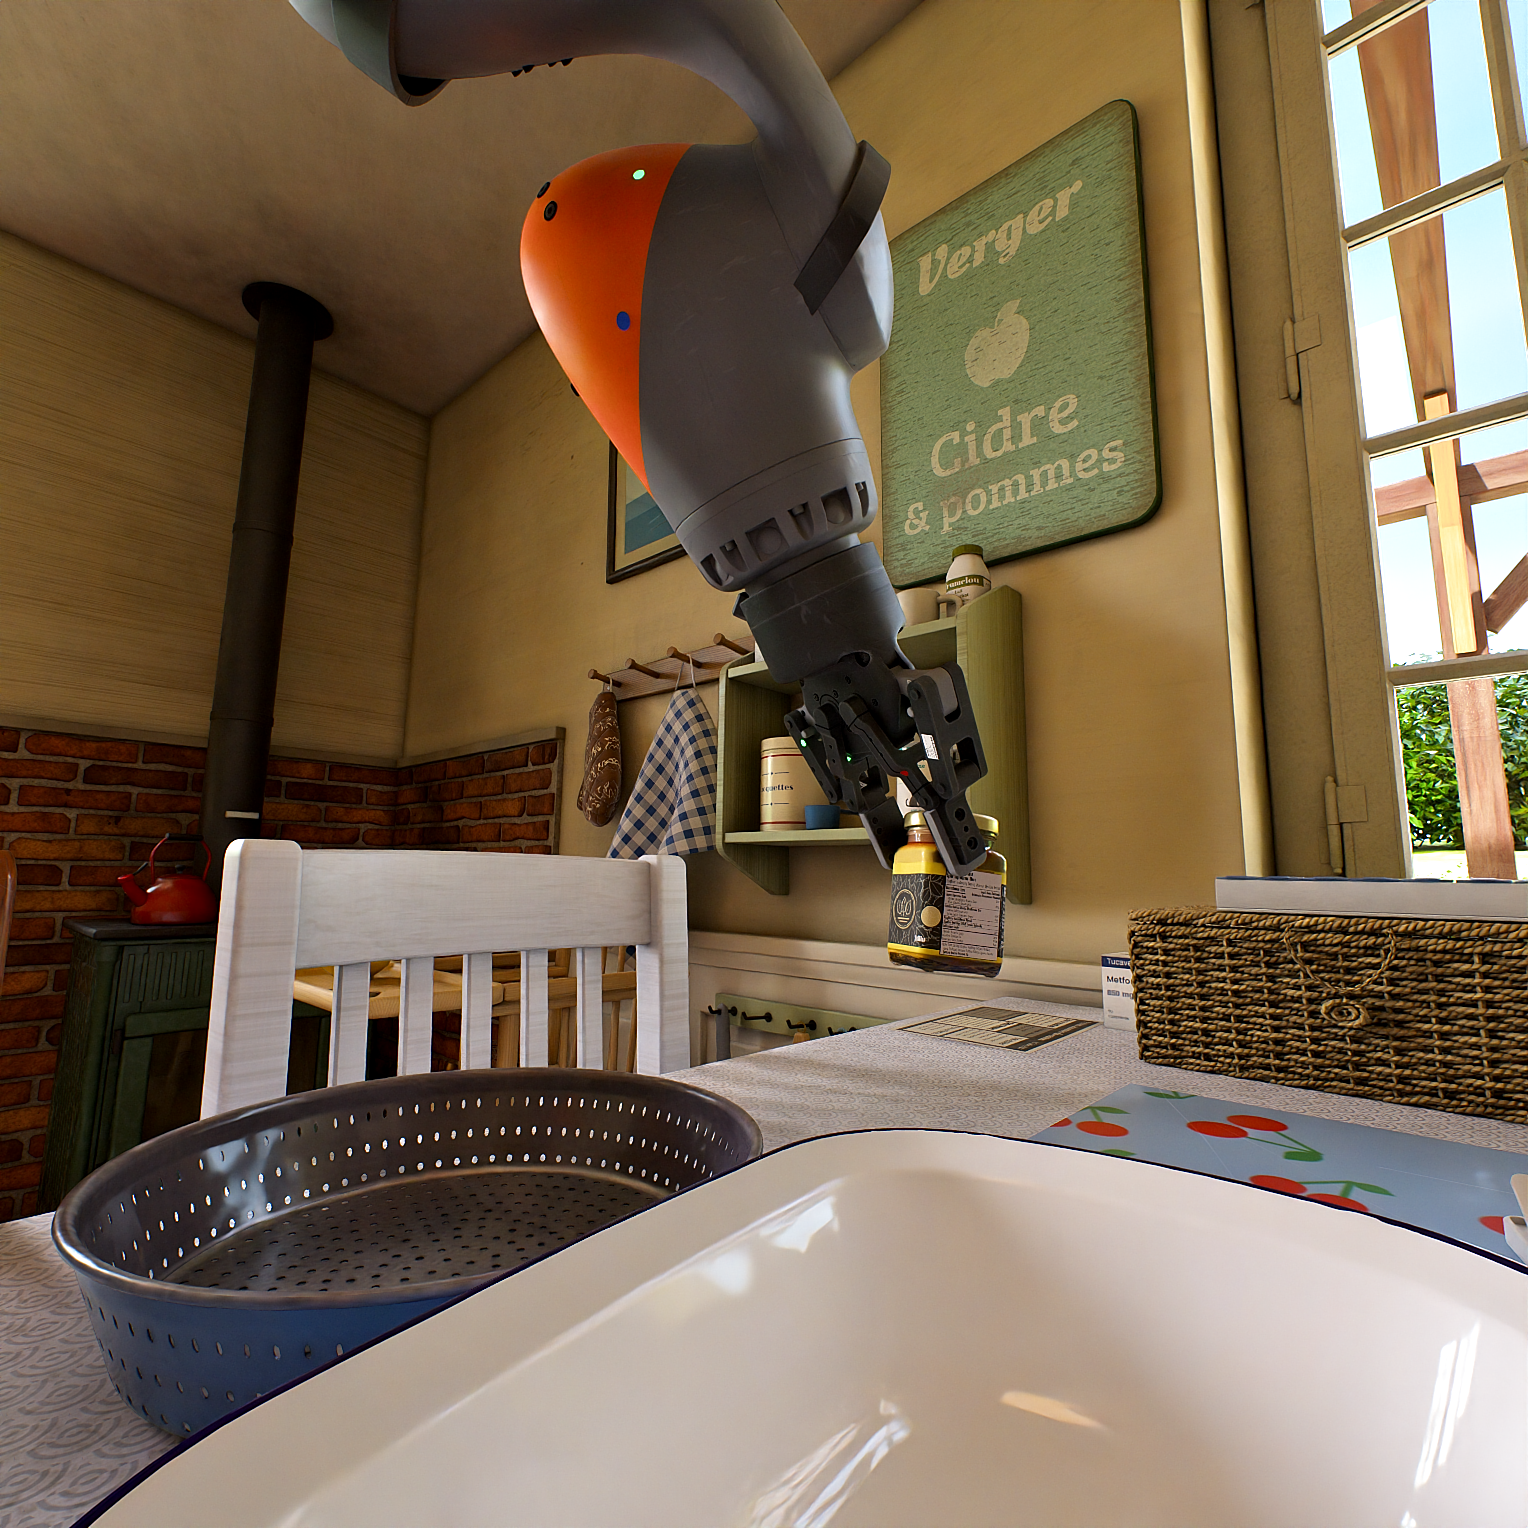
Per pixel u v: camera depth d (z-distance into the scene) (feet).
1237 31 3.853
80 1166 4.824
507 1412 0.482
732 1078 1.931
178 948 5.298
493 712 7.038
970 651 3.259
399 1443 0.432
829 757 1.410
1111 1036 2.543
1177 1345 0.694
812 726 1.492
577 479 6.532
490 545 7.466
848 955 3.967
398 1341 0.487
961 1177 0.836
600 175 1.084
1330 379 3.371
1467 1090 1.728
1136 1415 0.684
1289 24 3.652
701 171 1.047
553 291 1.138
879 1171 0.838
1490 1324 0.568
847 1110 1.693
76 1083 5.106
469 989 1.906
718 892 4.829
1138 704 3.275
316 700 7.699
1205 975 2.098
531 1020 2.002
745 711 4.310
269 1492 0.388
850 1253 0.775
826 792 1.504
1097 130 3.612
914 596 3.576
